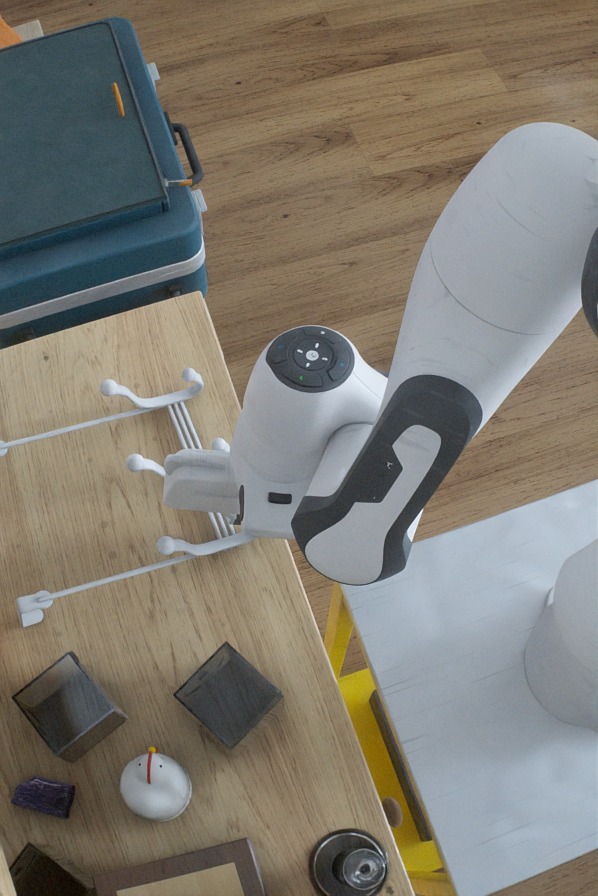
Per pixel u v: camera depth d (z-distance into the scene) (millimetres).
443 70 2556
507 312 586
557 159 527
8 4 2673
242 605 1045
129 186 1423
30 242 1394
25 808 944
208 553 1047
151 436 1127
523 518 1099
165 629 1032
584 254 544
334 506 741
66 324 1530
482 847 944
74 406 1141
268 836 941
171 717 992
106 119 1483
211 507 988
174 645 1025
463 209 572
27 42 1564
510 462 2062
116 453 1117
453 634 1041
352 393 783
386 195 2357
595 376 2155
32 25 2320
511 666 1027
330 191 2358
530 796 967
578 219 527
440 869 1707
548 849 942
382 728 1634
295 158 2402
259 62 2552
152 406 1120
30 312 1462
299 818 950
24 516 1082
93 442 1122
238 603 1046
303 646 1028
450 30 2631
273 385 779
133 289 1506
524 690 1016
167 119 1597
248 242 2287
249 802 956
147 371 1162
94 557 1064
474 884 927
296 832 944
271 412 797
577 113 2504
